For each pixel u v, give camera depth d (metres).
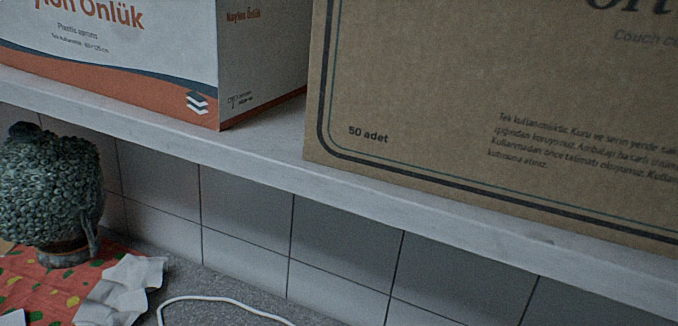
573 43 0.204
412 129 0.247
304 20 0.374
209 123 0.307
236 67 0.303
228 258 0.847
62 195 0.721
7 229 0.714
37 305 0.744
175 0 0.279
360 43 0.238
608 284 0.223
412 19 0.223
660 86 0.200
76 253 0.819
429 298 0.694
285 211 0.742
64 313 0.732
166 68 0.304
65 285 0.785
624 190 0.223
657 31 0.193
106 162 0.875
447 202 0.254
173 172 0.812
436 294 0.685
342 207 0.270
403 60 0.233
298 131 0.325
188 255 0.891
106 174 0.890
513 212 0.247
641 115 0.207
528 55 0.212
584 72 0.207
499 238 0.237
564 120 0.219
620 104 0.208
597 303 0.587
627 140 0.213
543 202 0.239
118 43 0.314
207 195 0.801
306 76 0.407
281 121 0.339
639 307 0.222
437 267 0.665
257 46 0.320
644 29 0.194
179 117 0.317
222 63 0.288
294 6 0.353
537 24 0.206
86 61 0.335
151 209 0.879
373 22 0.231
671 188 0.216
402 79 0.238
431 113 0.240
